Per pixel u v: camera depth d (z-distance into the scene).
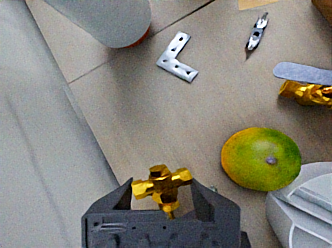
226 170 0.203
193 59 0.254
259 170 0.175
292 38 0.224
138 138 0.277
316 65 0.219
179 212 0.263
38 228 0.165
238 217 0.140
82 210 0.216
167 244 0.118
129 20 0.204
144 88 0.273
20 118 0.208
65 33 0.306
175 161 0.263
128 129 0.280
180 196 0.262
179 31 0.253
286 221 0.173
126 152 0.282
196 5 0.252
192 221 0.121
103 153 0.311
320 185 0.215
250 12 0.235
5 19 0.272
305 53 0.221
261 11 0.232
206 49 0.250
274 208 0.204
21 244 0.148
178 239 0.115
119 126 0.284
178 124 0.261
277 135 0.185
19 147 0.189
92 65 0.294
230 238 0.140
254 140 0.185
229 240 0.140
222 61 0.245
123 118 0.282
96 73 0.292
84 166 0.256
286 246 0.171
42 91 0.261
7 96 0.208
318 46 0.218
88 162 0.267
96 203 0.147
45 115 0.243
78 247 0.188
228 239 0.140
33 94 0.243
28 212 0.165
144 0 0.211
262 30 0.228
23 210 0.162
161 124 0.267
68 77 0.306
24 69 0.253
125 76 0.280
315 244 0.182
